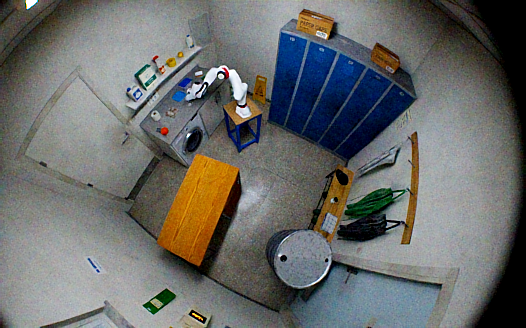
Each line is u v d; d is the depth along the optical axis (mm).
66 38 658
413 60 997
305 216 2391
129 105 1657
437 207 541
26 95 559
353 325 714
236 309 1484
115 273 943
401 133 1238
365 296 838
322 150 2786
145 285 1074
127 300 759
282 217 2413
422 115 913
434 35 579
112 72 1302
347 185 2078
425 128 851
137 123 2006
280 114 2635
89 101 1221
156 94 2060
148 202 2594
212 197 1596
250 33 2044
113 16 916
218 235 2363
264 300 1943
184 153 2381
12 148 558
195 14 1757
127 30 1152
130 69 1486
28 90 560
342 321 850
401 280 612
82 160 1408
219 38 2370
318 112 2133
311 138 2705
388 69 1116
